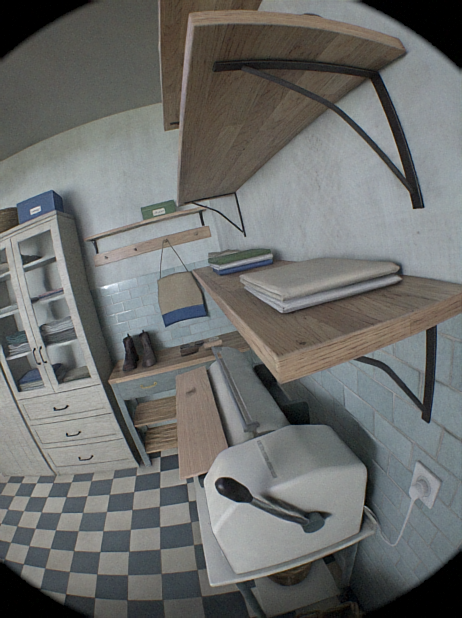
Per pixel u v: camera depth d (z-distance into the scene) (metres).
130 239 2.268
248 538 0.510
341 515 0.540
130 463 2.175
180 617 0.811
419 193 0.329
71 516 1.599
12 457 1.978
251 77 0.318
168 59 0.701
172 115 1.181
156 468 2.147
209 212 2.323
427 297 0.291
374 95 0.333
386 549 0.547
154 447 2.216
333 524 0.544
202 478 0.678
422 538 0.393
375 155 0.402
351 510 0.543
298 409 0.875
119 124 2.069
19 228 1.707
